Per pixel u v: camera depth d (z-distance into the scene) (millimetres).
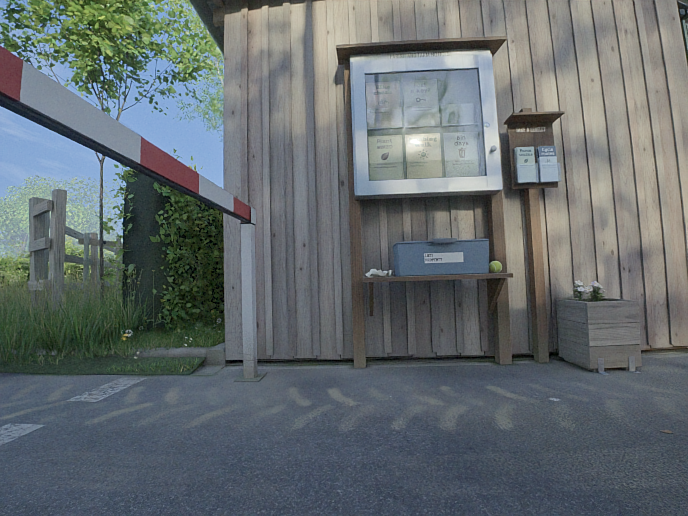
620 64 1925
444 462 864
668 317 1828
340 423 1130
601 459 829
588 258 1875
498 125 1934
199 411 1264
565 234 1890
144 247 2660
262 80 2033
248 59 2062
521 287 1889
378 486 773
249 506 711
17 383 1634
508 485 751
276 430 1089
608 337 1561
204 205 3077
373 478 806
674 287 1823
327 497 738
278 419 1177
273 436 1046
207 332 2557
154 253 2639
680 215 1856
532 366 1723
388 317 1910
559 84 1926
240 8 2086
